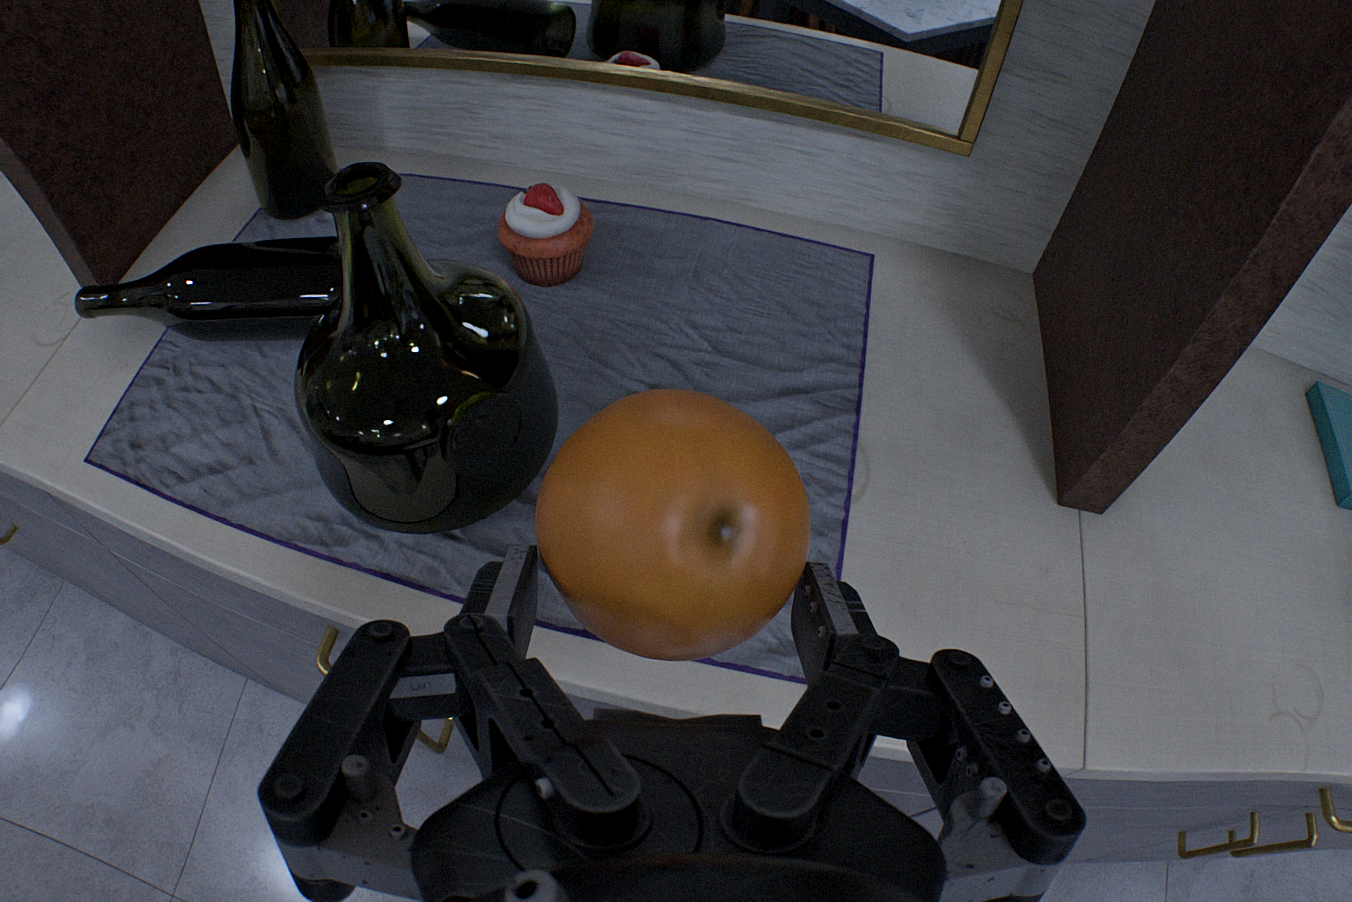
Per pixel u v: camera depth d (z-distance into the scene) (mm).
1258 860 1057
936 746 151
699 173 645
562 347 545
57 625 1116
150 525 423
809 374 552
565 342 549
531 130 637
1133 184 450
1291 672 430
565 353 542
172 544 420
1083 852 866
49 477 429
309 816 90
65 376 486
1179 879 1046
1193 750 396
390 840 97
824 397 540
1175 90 387
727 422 177
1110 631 448
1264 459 551
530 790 107
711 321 574
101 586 897
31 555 998
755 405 530
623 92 590
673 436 168
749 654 424
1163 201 403
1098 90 489
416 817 1062
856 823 106
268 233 600
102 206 504
